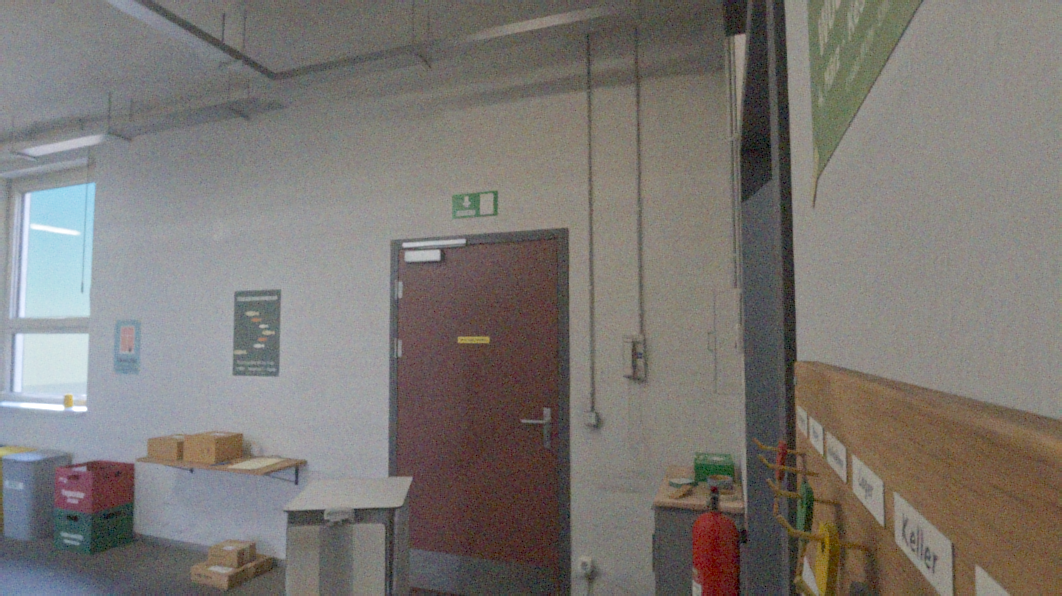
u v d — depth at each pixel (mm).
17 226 4919
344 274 3546
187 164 4060
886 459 188
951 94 172
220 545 3448
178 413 3966
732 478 2424
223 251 3898
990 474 114
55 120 4413
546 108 3147
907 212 217
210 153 3989
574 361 3020
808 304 473
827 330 390
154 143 4189
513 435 3104
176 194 4082
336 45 3337
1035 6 125
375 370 3434
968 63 160
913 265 212
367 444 3426
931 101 189
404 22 3099
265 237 3777
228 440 3544
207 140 4005
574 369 3018
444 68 3380
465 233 3276
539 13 3019
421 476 3281
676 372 2840
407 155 3435
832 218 363
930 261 194
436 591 3212
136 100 4067
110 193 4327
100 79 3727
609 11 2523
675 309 2857
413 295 3360
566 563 2966
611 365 2952
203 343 3918
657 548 2191
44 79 3711
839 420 265
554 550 2993
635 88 2965
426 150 3392
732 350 2175
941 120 181
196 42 2734
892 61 230
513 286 3148
